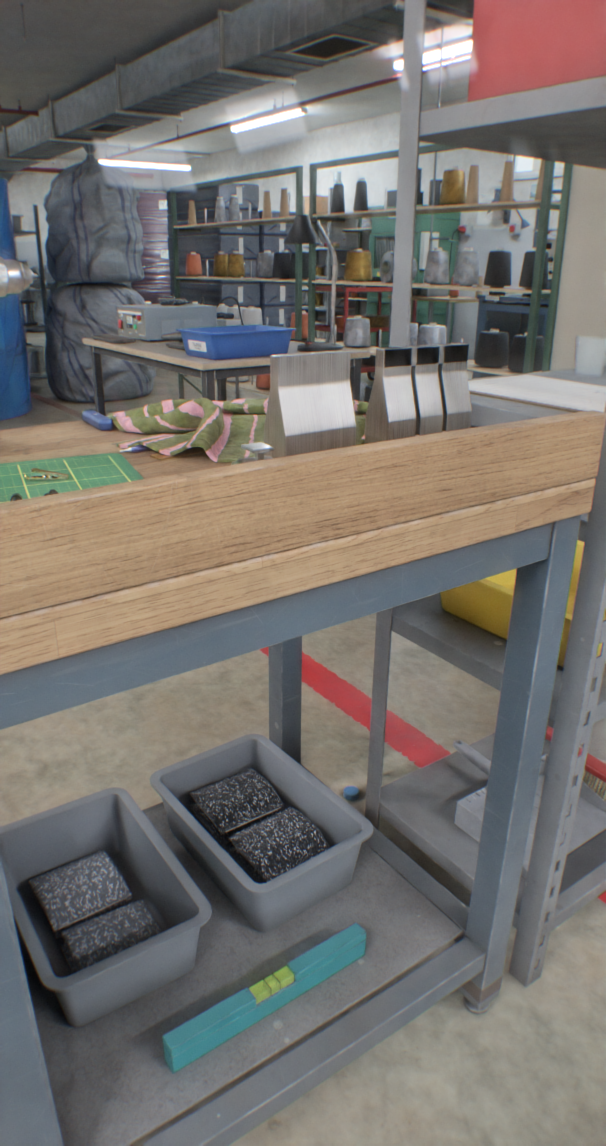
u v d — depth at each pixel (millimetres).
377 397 820
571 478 776
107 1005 934
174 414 943
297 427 750
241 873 1031
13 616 481
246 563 572
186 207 7755
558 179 6859
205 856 1145
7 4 4761
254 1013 929
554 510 777
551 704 993
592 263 2779
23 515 462
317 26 4120
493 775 957
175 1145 804
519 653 877
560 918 1141
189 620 559
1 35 5421
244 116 8611
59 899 1066
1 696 501
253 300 7818
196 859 1190
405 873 1187
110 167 5591
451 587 734
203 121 8916
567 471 768
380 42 4309
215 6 4860
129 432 996
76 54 5972
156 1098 846
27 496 713
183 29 5351
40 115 7786
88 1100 843
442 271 3550
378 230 8050
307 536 598
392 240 8294
